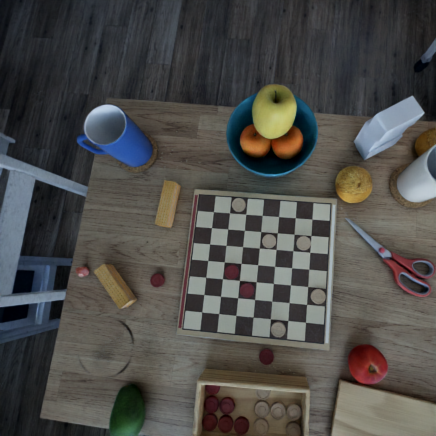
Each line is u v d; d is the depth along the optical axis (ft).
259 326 1.427
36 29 4.718
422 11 4.377
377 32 4.365
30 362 3.901
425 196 1.352
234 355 1.447
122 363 1.472
